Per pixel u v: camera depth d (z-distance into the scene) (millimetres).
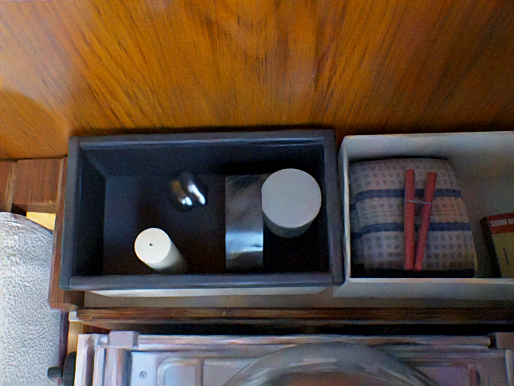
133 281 406
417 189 439
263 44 332
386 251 431
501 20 307
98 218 479
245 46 334
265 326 527
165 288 411
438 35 322
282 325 505
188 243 487
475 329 573
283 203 440
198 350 463
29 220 511
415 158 460
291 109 417
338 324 500
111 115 428
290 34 321
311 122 439
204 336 427
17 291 484
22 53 342
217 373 464
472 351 455
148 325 531
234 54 343
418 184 441
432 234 431
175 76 369
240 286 406
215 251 485
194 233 489
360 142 445
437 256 429
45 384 521
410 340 419
